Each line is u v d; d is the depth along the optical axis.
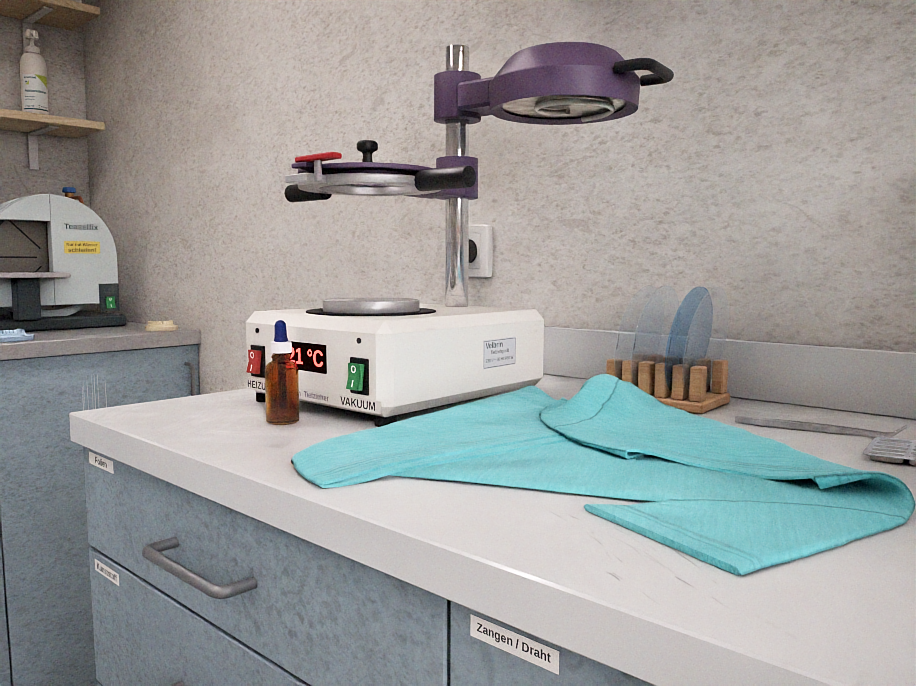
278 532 0.561
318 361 0.773
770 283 0.876
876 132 0.789
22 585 1.547
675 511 0.468
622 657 0.349
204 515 0.637
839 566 0.395
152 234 1.925
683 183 0.940
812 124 0.831
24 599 1.552
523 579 0.386
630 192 0.991
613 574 0.385
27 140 2.046
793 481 0.533
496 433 0.664
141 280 1.988
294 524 0.524
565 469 0.564
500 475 0.548
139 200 1.962
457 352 0.789
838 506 0.477
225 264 1.694
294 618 0.555
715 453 0.596
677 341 0.944
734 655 0.311
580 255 1.051
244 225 1.628
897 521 0.454
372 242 1.347
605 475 0.548
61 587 1.605
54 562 1.591
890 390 0.784
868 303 0.807
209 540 0.634
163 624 0.708
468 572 0.412
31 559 1.557
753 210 0.883
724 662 0.314
